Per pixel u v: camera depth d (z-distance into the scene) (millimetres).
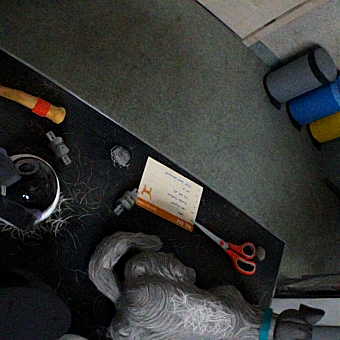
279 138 2239
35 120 688
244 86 2156
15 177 429
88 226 709
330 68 1891
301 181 2286
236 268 856
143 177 780
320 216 2342
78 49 1655
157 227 780
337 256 2392
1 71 667
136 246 712
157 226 780
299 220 2220
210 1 2052
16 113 672
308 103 2172
